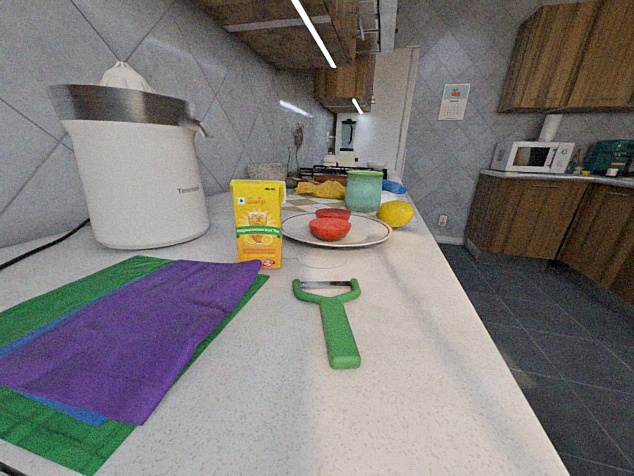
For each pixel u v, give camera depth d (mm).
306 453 120
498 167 2415
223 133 774
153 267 296
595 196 1997
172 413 136
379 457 120
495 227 2327
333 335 182
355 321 215
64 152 395
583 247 2049
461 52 2387
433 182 2850
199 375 159
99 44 423
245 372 163
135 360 156
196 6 612
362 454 121
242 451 120
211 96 702
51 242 351
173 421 132
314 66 1020
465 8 2272
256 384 155
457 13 2298
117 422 130
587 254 2003
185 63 601
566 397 1140
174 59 570
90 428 127
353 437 128
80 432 125
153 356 157
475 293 1976
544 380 1224
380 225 444
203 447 121
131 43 474
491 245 2392
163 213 337
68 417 132
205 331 177
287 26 695
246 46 834
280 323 209
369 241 368
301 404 143
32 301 225
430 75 2513
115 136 291
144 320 193
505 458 121
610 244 1820
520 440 129
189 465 114
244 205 271
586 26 1887
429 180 2854
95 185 309
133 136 297
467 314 229
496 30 2268
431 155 2760
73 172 410
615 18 1835
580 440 968
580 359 1358
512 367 1293
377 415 139
